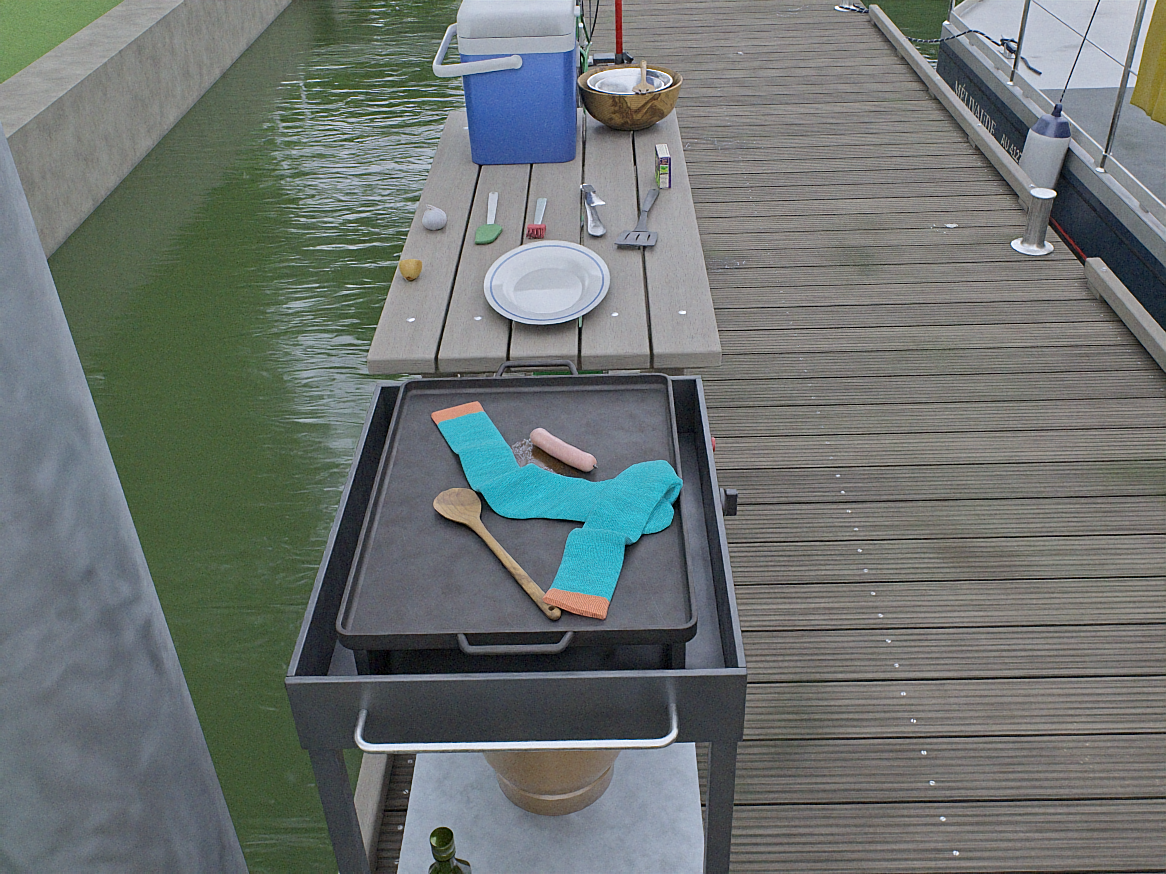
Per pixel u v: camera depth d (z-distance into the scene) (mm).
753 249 3899
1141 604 2370
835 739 2102
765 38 6166
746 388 3137
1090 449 2843
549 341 1884
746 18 6539
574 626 1243
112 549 1093
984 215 4080
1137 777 2002
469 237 2252
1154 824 1920
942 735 2095
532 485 1433
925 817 1946
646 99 2642
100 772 1149
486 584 1305
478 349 1870
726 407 3063
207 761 1360
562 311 1930
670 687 1201
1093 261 3559
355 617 1266
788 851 1898
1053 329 3364
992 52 5609
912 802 1980
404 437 1567
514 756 1735
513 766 1751
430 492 1458
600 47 6114
